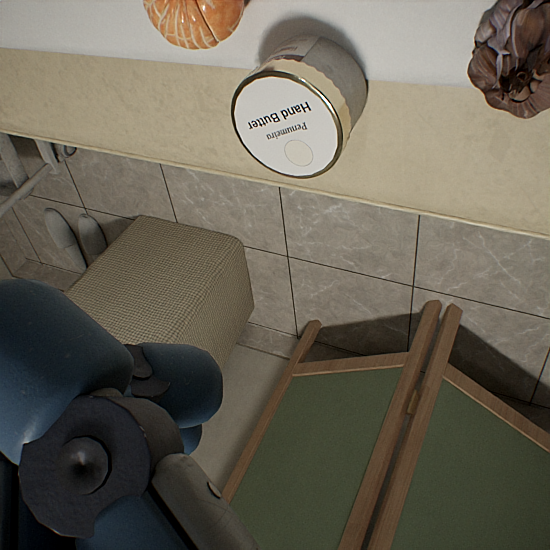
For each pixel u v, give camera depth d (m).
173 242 1.614
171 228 1.657
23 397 0.062
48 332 0.065
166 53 0.405
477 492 1.237
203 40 0.331
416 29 0.325
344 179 0.420
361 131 0.386
